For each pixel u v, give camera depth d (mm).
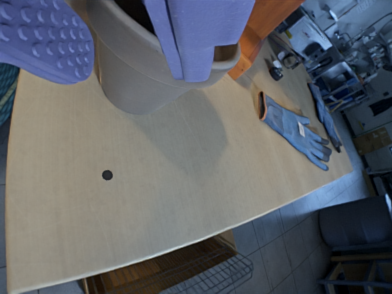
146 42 87
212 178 204
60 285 646
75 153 137
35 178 115
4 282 548
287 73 514
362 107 4658
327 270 1733
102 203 134
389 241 1551
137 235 139
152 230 147
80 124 147
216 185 203
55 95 143
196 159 202
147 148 174
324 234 1845
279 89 422
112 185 144
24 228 100
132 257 131
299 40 1904
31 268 94
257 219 1430
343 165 505
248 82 343
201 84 121
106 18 85
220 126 246
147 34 86
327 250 1868
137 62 98
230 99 285
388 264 1408
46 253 102
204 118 235
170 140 192
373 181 3992
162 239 149
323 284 1608
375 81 4343
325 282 1487
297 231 1670
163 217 157
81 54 53
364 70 4201
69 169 130
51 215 112
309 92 576
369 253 1593
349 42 3054
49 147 127
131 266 831
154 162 173
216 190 201
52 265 101
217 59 152
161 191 165
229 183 215
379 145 4263
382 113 4253
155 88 129
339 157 508
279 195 262
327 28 2639
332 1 2153
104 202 135
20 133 118
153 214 153
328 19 2464
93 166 141
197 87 123
